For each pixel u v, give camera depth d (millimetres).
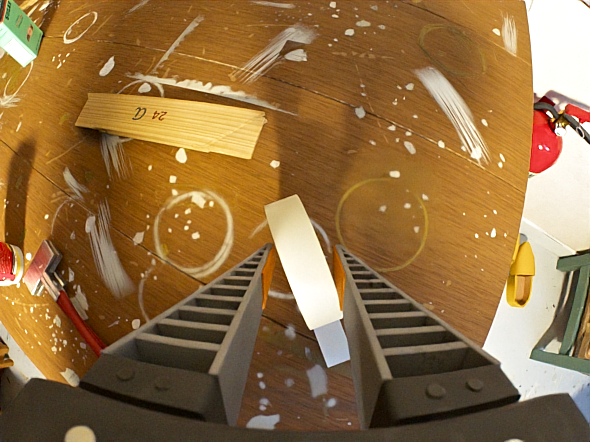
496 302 221
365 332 81
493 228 236
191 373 60
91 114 274
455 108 266
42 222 269
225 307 102
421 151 258
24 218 272
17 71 351
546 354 841
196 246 250
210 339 82
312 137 267
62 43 347
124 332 236
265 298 139
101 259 253
